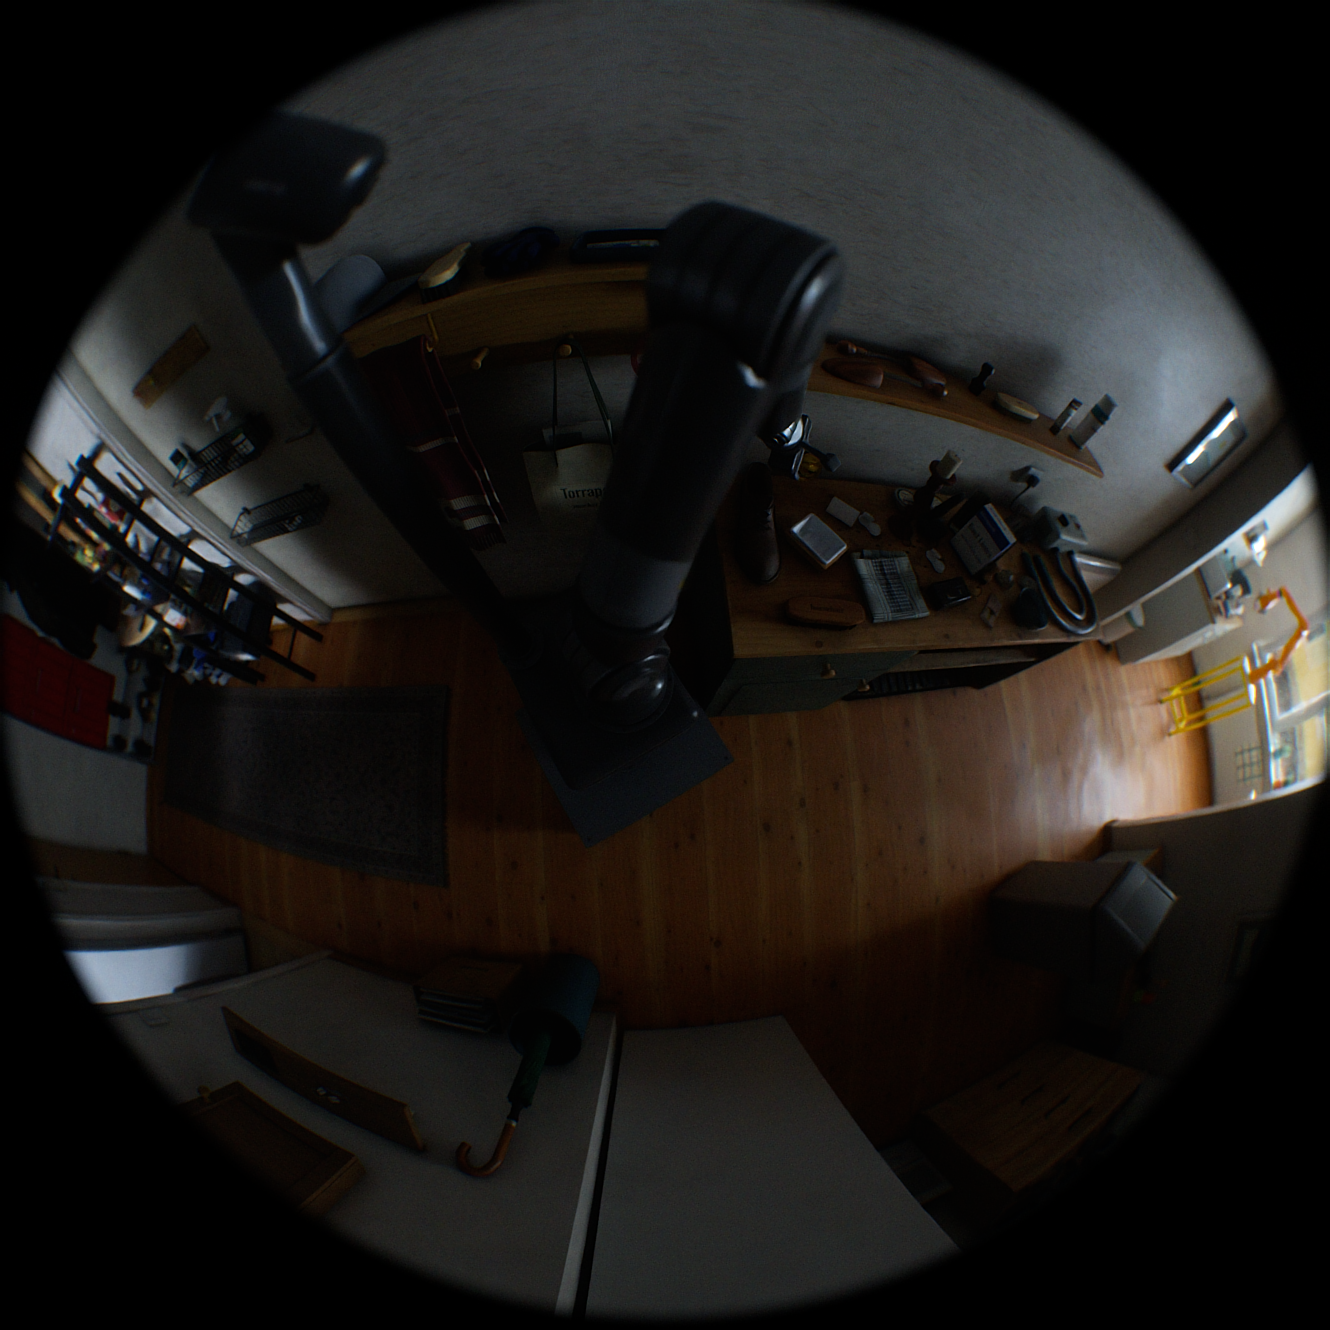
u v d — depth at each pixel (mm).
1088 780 1397
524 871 1291
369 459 243
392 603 1620
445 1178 213
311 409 180
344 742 1401
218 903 966
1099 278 232
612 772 670
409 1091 452
